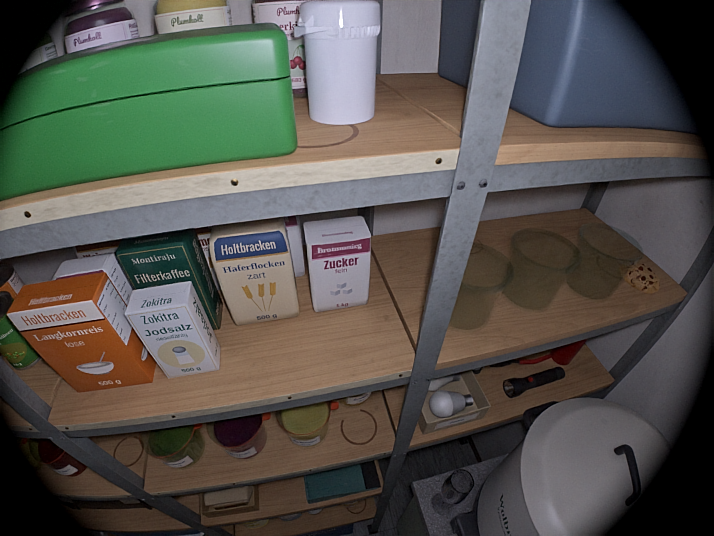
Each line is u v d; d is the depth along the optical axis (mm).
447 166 263
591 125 304
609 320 517
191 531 992
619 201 734
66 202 214
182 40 183
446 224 299
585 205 798
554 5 248
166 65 187
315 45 265
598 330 535
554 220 755
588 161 293
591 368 794
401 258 652
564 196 781
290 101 222
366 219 674
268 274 462
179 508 732
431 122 308
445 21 430
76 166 210
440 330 408
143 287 434
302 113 336
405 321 529
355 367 465
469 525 703
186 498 876
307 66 286
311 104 305
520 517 517
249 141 229
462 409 704
